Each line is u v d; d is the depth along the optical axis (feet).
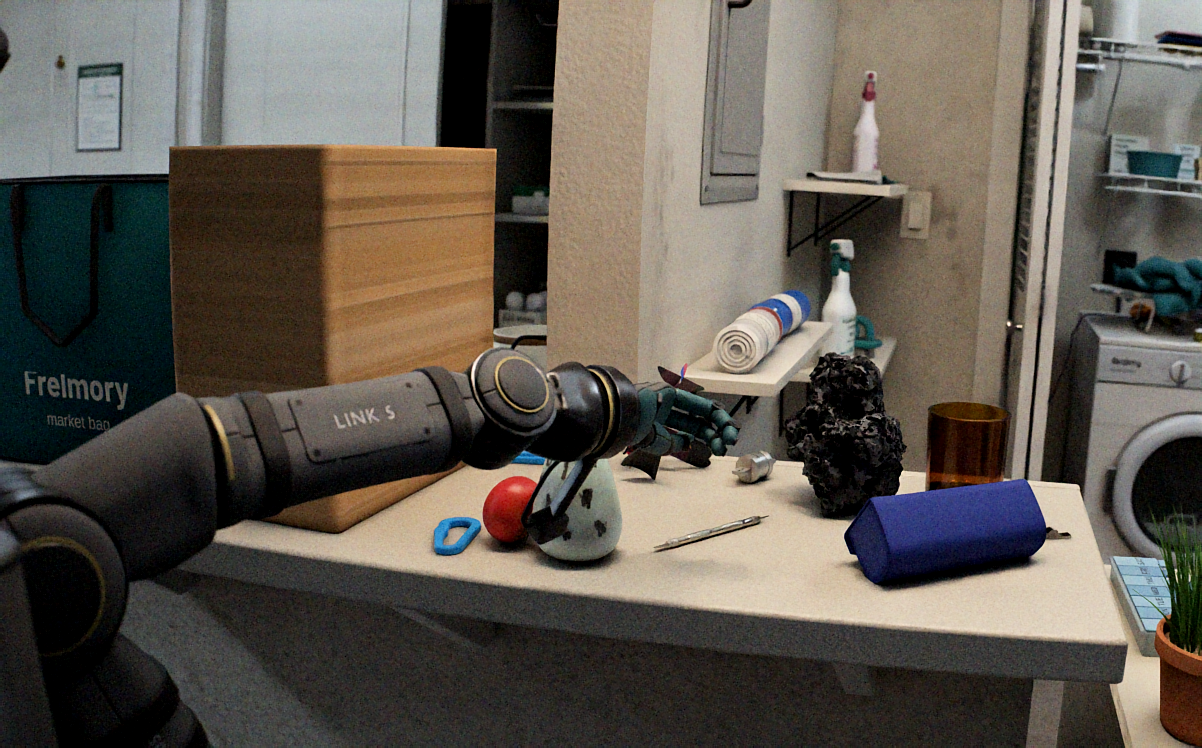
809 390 8.182
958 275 8.429
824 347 6.745
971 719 3.630
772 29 5.621
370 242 2.799
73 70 8.304
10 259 2.816
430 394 1.937
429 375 1.958
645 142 3.633
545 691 3.682
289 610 3.675
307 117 8.449
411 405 1.887
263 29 8.296
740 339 4.389
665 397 2.582
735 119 4.836
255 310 2.638
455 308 3.337
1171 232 11.672
